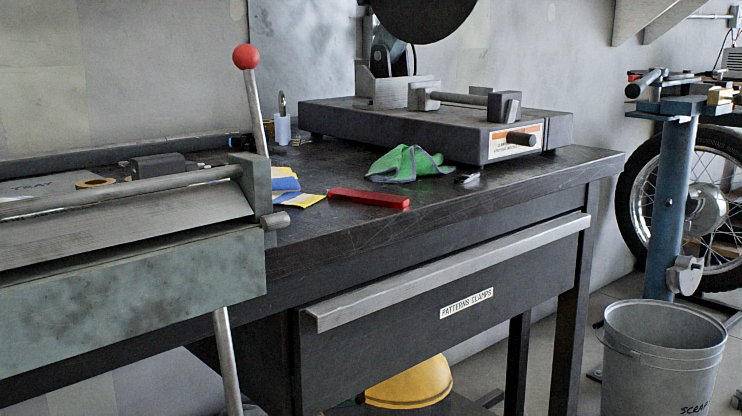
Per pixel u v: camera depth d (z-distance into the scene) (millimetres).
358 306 829
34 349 544
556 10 2189
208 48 1367
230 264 658
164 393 1467
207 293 647
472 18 1910
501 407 1966
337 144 1300
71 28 1178
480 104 1125
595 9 2352
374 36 1473
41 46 1151
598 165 1164
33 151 1177
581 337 1325
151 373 1434
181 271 622
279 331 814
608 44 2464
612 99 2572
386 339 919
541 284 1177
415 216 858
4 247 541
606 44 2454
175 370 1474
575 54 2324
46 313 544
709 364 1598
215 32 1370
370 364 907
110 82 1245
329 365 852
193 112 1374
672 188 1904
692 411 1631
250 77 700
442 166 1083
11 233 551
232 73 1417
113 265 576
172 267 615
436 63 1846
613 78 2543
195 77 1361
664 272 1973
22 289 527
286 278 775
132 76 1271
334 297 834
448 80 1895
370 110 1235
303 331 809
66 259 590
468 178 995
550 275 1193
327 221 801
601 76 2478
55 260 587
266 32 1445
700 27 2986
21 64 1135
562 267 1217
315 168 1088
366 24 1622
